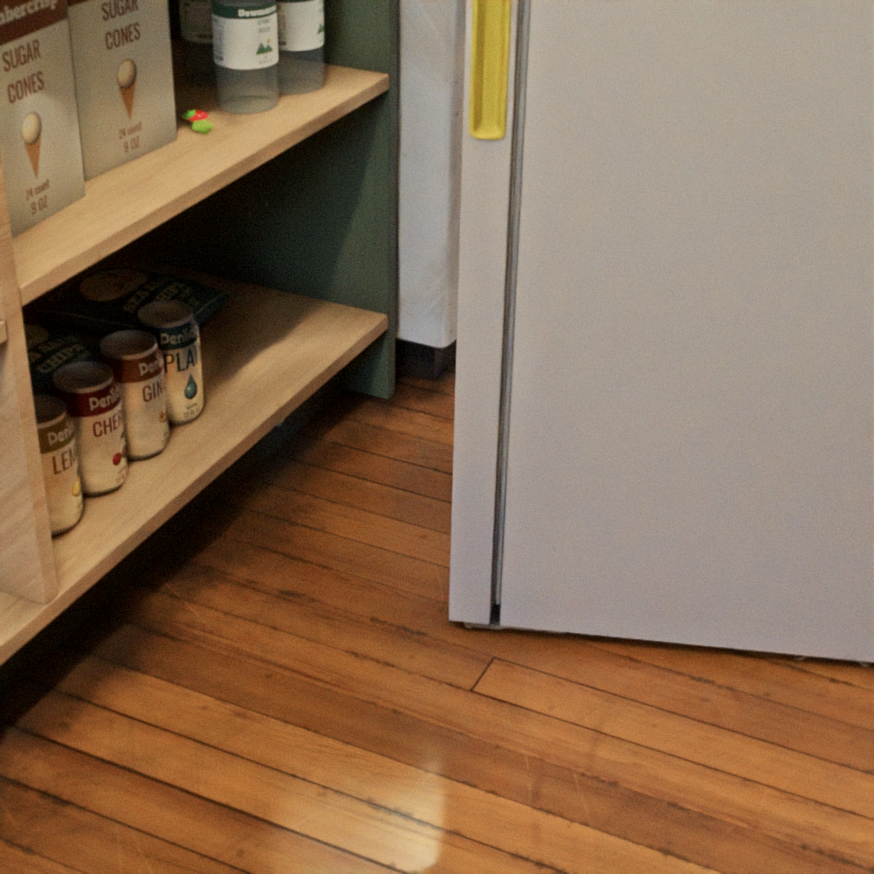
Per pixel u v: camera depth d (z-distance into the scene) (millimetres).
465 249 1278
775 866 1229
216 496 1670
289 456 1770
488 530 1418
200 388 1586
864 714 1394
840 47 1153
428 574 1571
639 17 1162
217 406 1627
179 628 1483
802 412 1313
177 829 1250
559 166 1230
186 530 1627
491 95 1221
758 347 1288
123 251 1970
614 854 1237
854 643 1427
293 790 1293
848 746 1356
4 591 1331
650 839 1252
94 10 1326
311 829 1254
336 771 1314
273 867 1216
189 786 1294
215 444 1558
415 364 1938
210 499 1659
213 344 1754
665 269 1263
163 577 1556
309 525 1645
